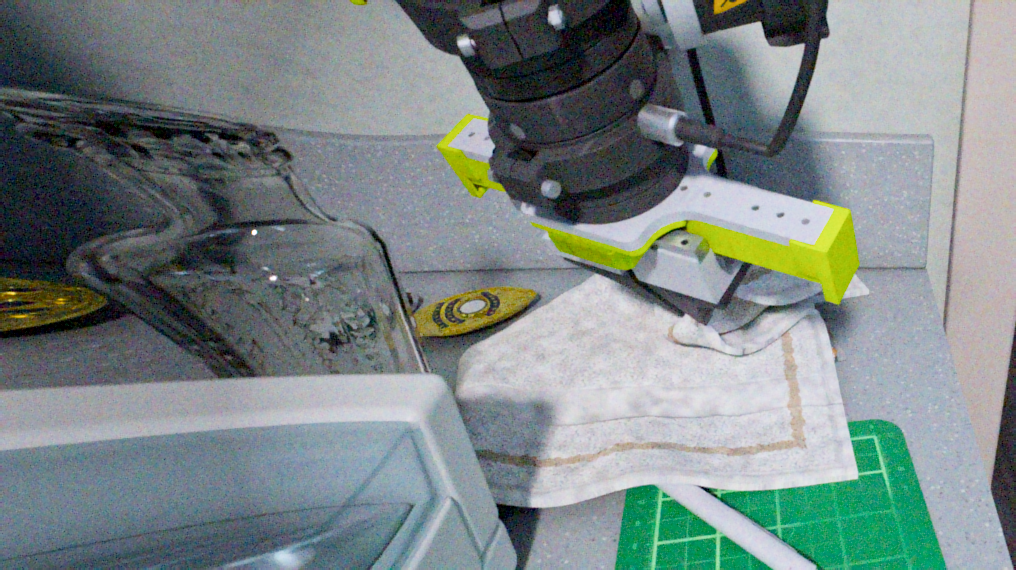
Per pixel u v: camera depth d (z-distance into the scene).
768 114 0.462
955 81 0.465
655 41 0.238
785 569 0.260
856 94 0.462
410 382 0.201
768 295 0.362
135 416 0.186
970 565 0.279
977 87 0.456
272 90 0.413
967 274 0.531
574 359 0.351
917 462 0.331
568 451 0.306
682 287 0.272
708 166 0.264
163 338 0.383
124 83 0.414
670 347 0.370
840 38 0.442
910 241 0.503
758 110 0.459
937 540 0.286
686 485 0.291
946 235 0.526
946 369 0.401
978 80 0.453
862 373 0.393
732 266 0.277
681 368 0.360
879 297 0.474
